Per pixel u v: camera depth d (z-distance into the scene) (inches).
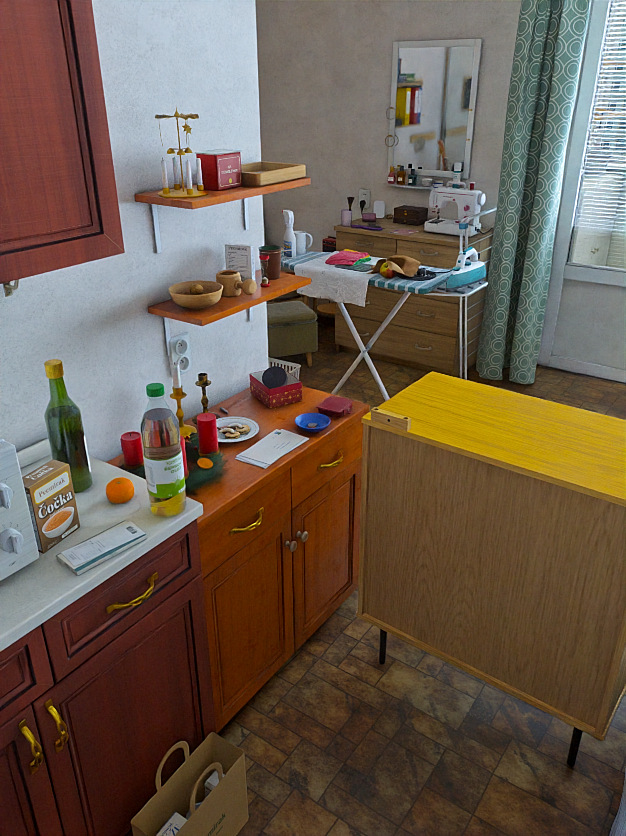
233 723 82.04
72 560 52.04
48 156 46.36
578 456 66.28
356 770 76.50
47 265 48.05
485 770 76.46
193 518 59.01
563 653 70.01
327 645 92.90
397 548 78.60
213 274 81.33
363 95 176.54
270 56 187.78
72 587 50.05
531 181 150.82
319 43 178.31
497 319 158.54
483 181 166.97
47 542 53.63
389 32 167.02
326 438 79.41
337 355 187.06
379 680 87.58
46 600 48.86
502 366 171.35
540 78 142.11
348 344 185.53
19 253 46.14
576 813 72.16
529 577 69.14
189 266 77.82
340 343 186.95
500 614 73.07
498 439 69.42
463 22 156.71
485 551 71.25
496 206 167.36
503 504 67.85
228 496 67.72
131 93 65.95
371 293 175.43
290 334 172.86
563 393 164.06
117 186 67.27
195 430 79.69
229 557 70.41
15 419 64.61
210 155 69.28
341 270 128.00
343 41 174.43
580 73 150.63
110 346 71.52
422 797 73.69
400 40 166.20
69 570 51.75
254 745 79.38
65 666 52.21
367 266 129.96
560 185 146.88
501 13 151.65
